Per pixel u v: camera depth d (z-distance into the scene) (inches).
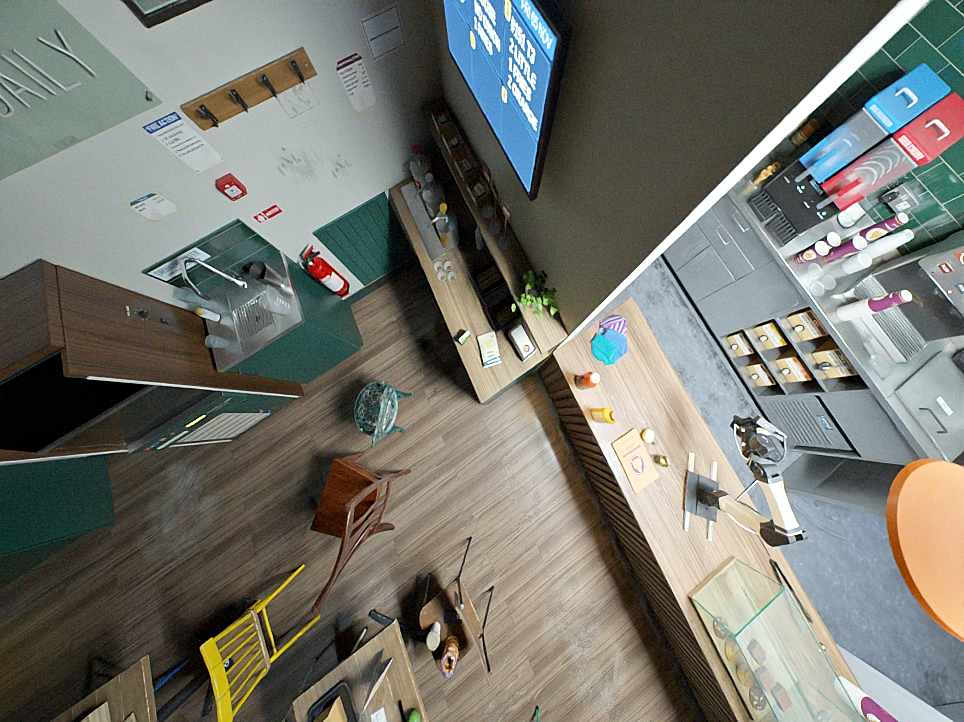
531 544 88.84
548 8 21.19
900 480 21.12
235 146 49.78
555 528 89.78
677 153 19.24
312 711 55.91
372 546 88.87
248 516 90.84
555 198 36.49
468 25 33.26
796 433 88.14
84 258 50.17
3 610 85.53
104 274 53.81
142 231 51.86
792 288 71.85
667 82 17.99
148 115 41.24
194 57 39.44
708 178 18.02
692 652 63.23
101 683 81.57
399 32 50.17
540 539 89.13
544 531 89.61
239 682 67.05
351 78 51.49
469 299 67.89
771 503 41.94
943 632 83.50
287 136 52.98
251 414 85.77
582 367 64.25
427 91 60.97
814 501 91.20
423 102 62.34
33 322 42.97
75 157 40.47
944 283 55.71
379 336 103.55
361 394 82.44
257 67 43.67
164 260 57.36
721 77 15.31
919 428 61.89
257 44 41.80
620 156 23.89
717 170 17.34
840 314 66.94
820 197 64.67
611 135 23.88
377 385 83.00
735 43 14.22
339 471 76.79
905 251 67.35
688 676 74.05
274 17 40.68
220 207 56.00
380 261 96.10
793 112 13.43
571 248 37.84
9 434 47.88
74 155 40.27
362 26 46.77
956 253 53.11
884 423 66.18
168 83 39.95
